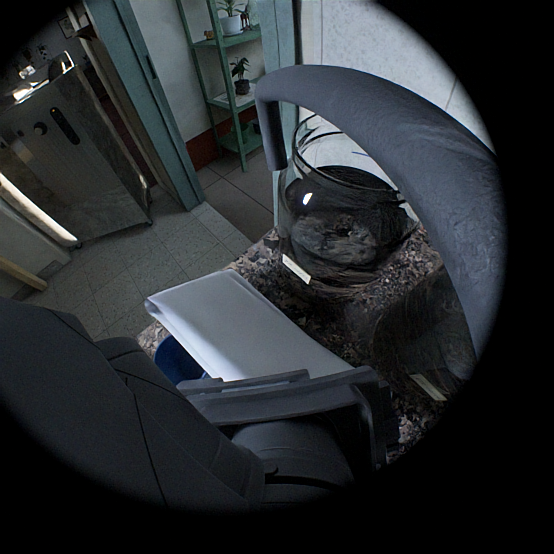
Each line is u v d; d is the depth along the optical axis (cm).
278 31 22.2
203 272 133.4
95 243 165.9
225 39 107.4
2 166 91.0
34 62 270.3
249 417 8.6
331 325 25.8
